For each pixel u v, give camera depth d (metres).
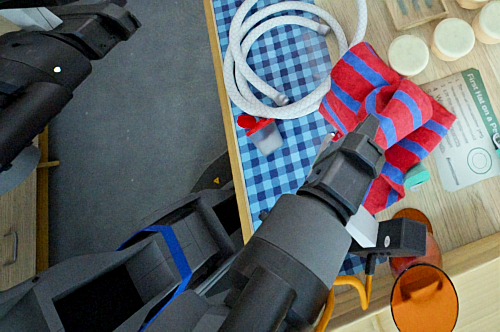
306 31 0.576
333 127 0.524
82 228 1.144
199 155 1.214
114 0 0.423
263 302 0.178
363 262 0.465
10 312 0.352
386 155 0.472
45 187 1.178
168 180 1.189
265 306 0.177
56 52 0.314
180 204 0.609
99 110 1.272
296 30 0.575
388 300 0.398
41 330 0.336
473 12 0.584
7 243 0.975
